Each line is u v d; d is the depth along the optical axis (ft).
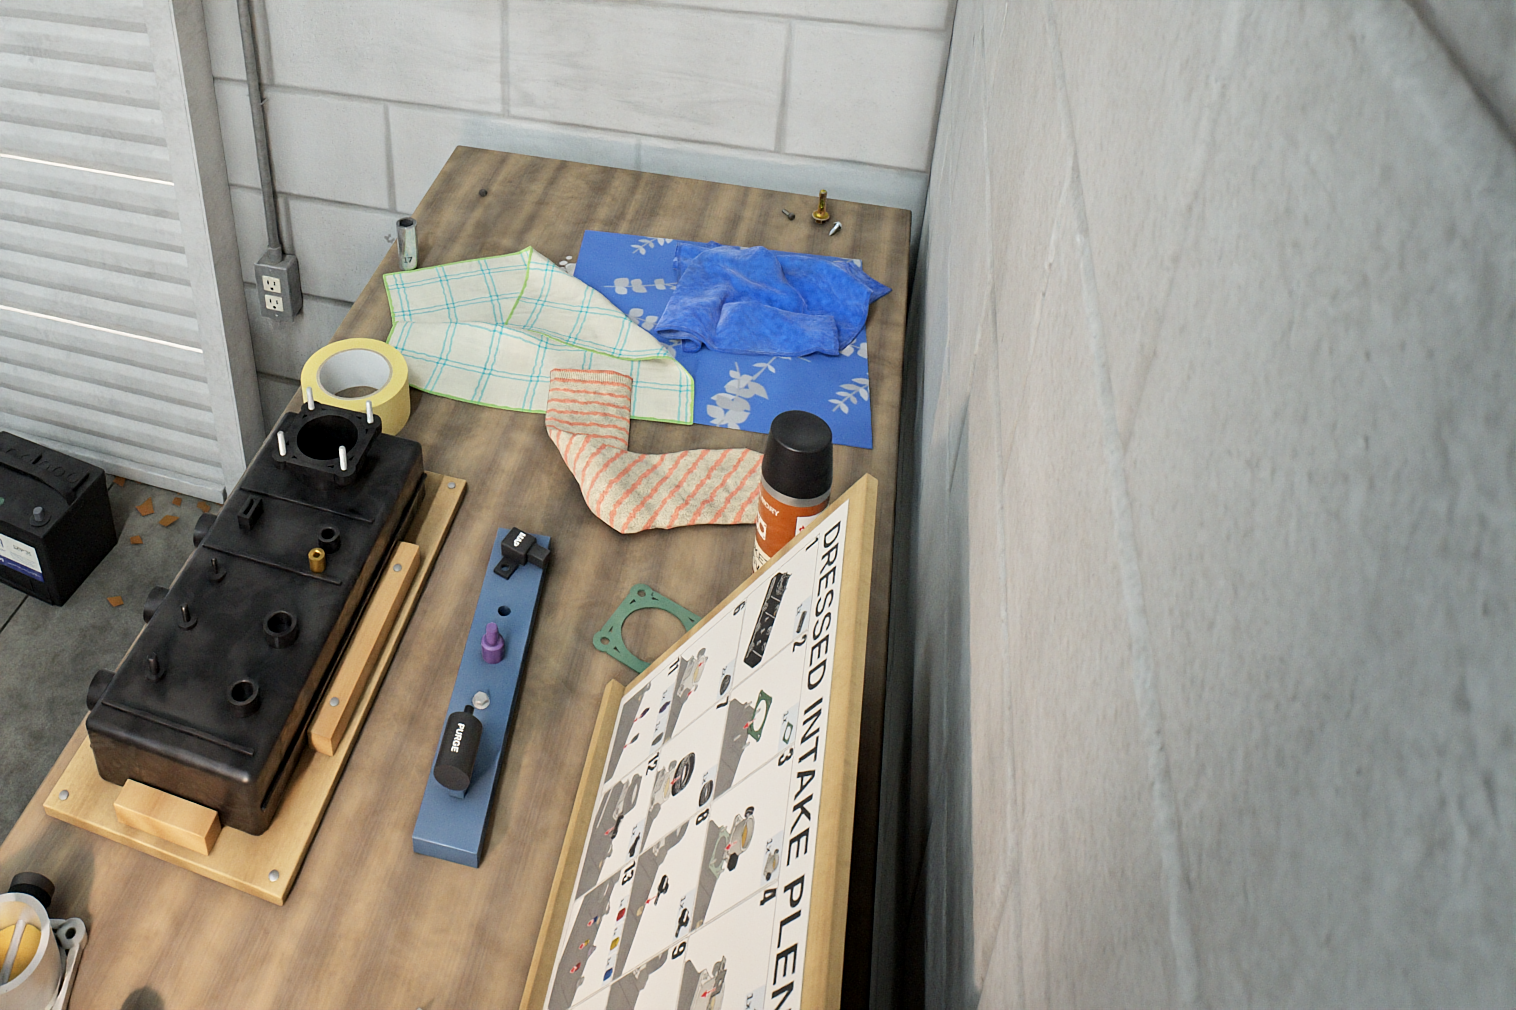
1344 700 0.722
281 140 6.841
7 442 7.766
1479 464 0.606
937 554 3.151
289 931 2.915
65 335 7.907
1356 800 0.691
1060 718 1.483
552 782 3.190
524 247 5.232
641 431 4.255
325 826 3.128
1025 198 2.356
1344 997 0.677
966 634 2.412
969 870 2.020
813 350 4.488
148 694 3.174
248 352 7.626
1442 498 0.637
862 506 2.668
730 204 5.412
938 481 3.364
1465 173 0.660
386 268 5.165
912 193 5.622
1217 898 0.886
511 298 4.927
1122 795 1.173
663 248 5.153
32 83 7.088
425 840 3.021
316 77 6.559
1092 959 1.209
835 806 2.113
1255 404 0.934
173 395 7.782
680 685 3.009
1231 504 0.961
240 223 7.239
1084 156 1.780
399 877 3.007
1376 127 0.777
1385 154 0.759
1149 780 1.092
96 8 6.656
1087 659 1.382
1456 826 0.586
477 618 3.566
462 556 3.838
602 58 5.885
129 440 8.158
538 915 2.911
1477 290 0.628
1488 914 0.552
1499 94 0.632
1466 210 0.650
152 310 7.571
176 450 8.019
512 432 4.290
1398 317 0.713
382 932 2.900
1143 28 1.495
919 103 5.417
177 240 7.186
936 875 2.422
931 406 3.928
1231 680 0.913
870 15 5.323
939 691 2.741
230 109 6.875
